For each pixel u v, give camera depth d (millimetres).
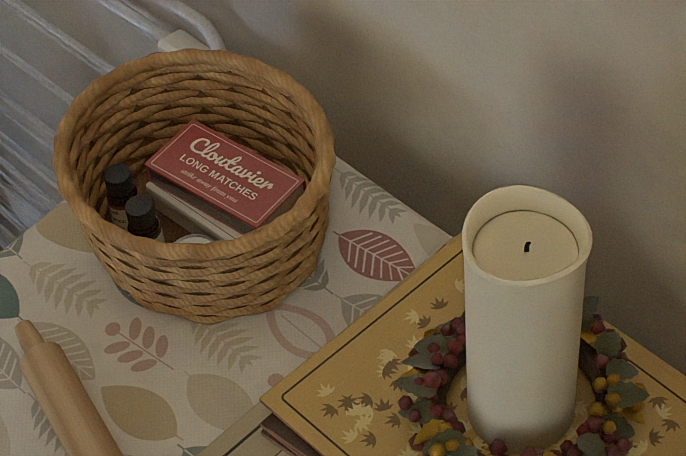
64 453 1190
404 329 1195
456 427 1105
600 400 1125
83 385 1227
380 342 1189
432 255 1275
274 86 1277
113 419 1206
